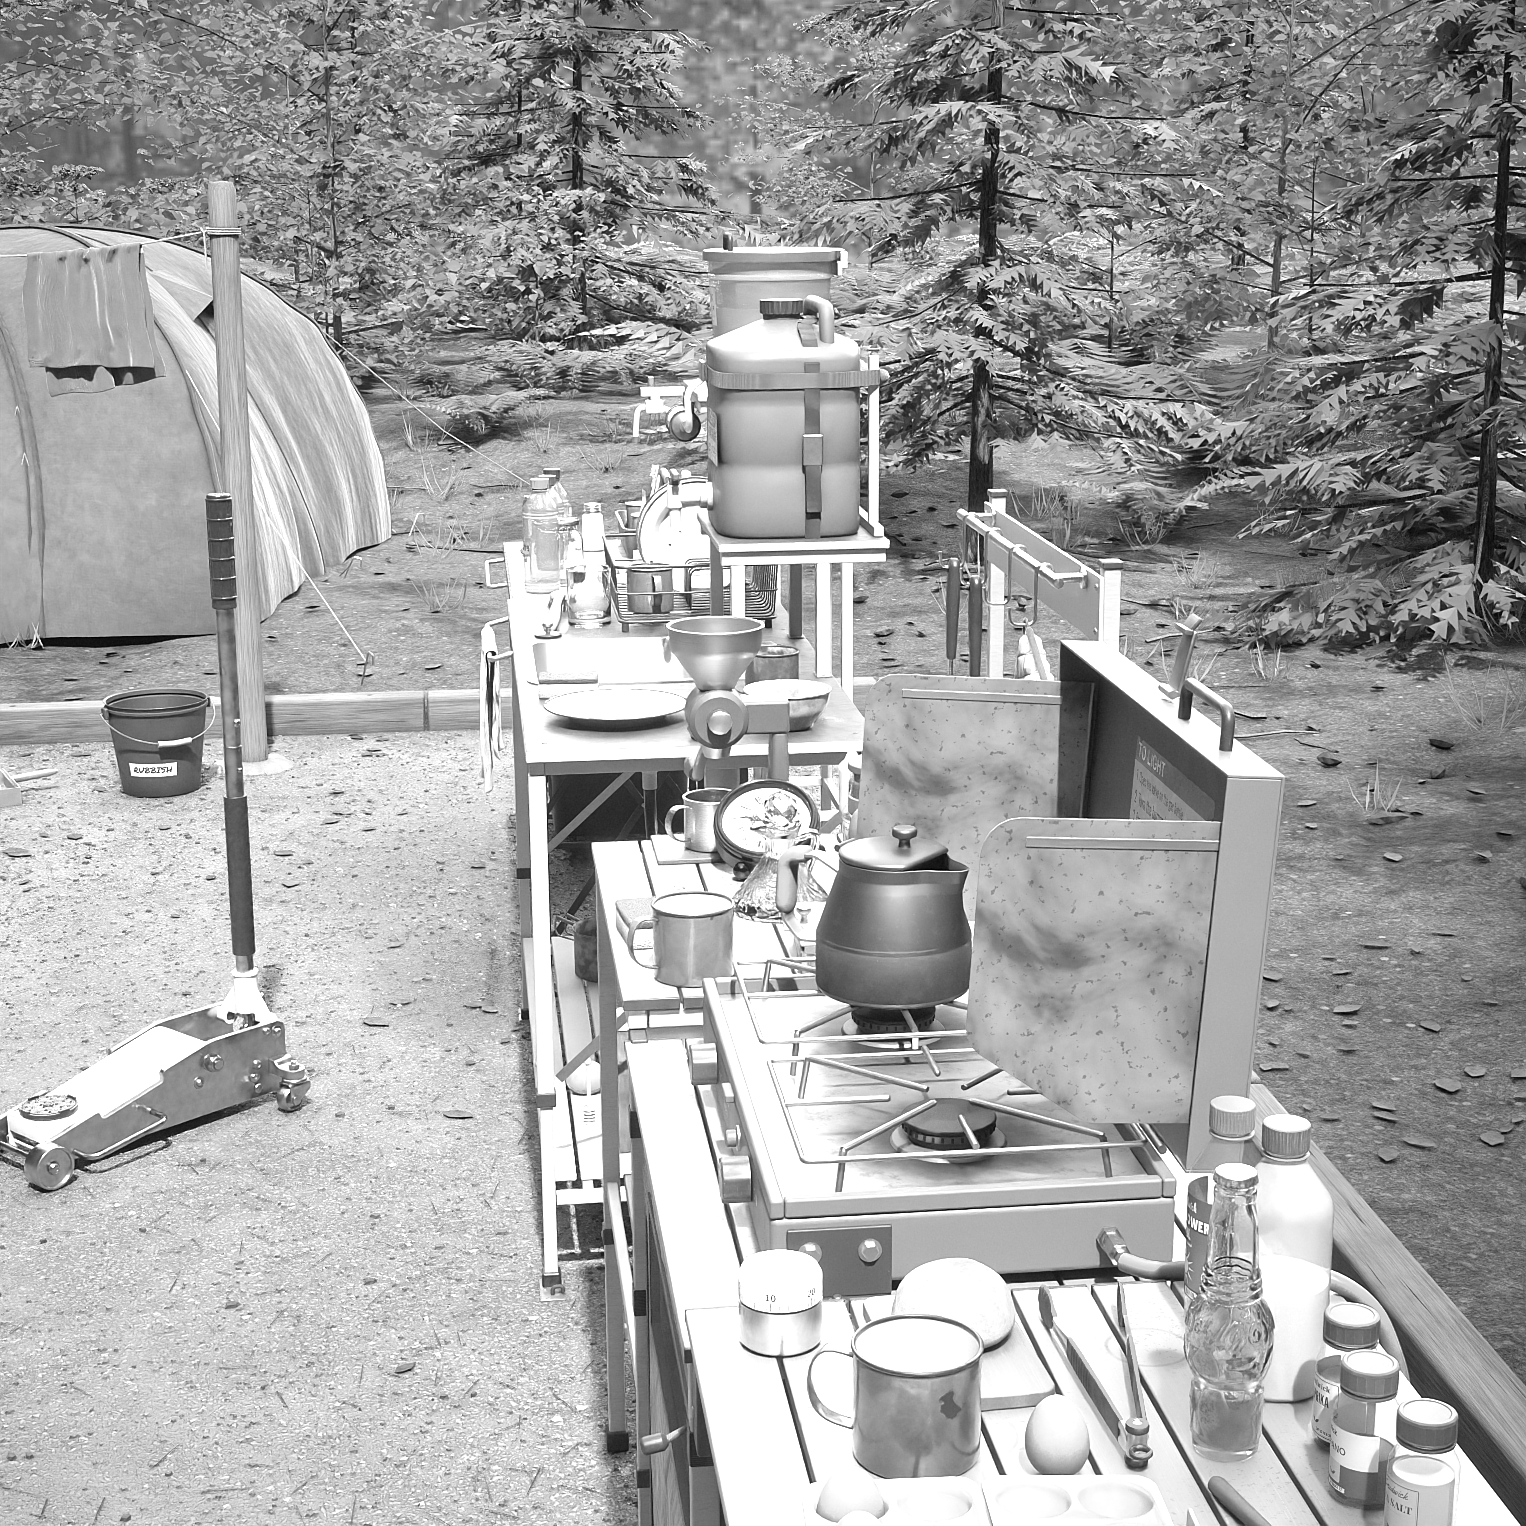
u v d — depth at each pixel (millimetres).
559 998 4663
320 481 10321
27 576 8746
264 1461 3363
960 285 9626
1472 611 8631
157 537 8856
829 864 2413
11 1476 3328
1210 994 1993
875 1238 2002
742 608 4117
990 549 3120
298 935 5631
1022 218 9560
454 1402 3519
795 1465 1683
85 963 5446
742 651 3058
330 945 5558
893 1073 2304
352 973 5359
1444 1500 1545
